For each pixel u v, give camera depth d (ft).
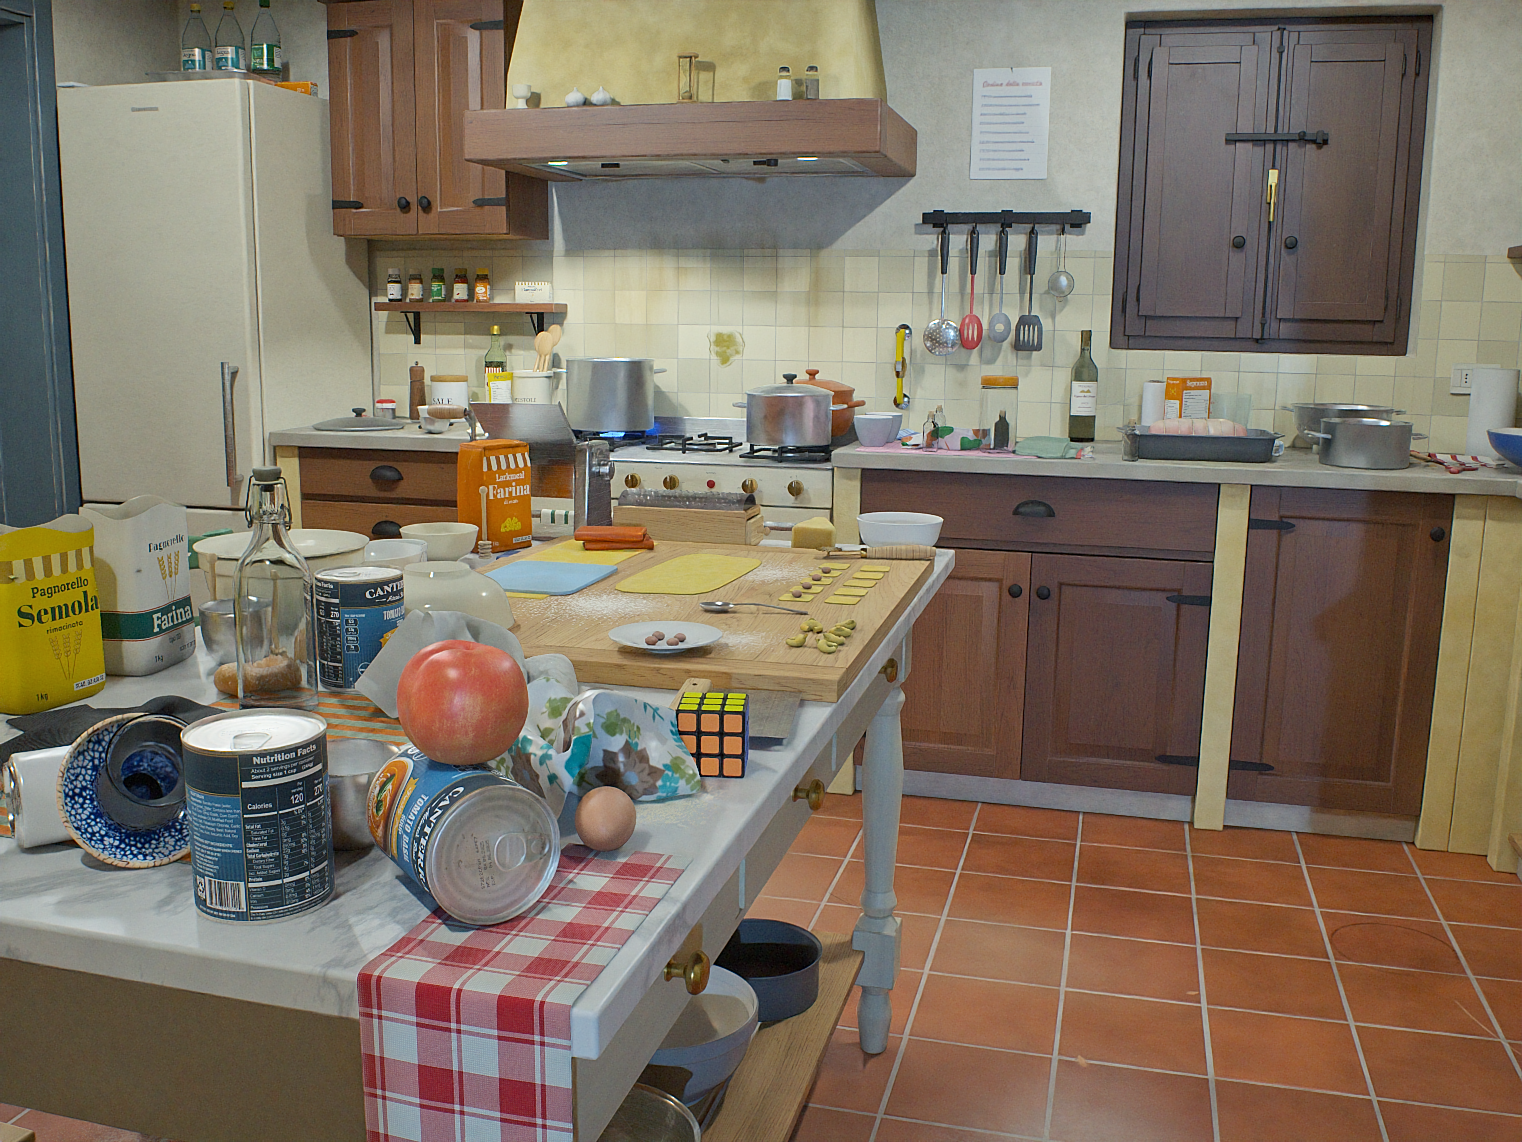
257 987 2.650
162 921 2.798
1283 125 12.207
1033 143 12.487
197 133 12.193
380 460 12.573
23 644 4.154
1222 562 10.819
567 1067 2.491
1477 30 11.403
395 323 14.417
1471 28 11.412
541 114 11.615
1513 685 10.169
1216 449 10.916
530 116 11.643
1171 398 11.801
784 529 11.456
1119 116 12.284
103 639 4.636
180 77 12.641
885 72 12.727
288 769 2.764
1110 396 12.683
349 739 3.318
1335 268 12.305
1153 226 12.622
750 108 11.154
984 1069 7.593
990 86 12.496
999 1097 7.316
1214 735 11.067
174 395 12.720
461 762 2.853
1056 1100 7.289
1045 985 8.577
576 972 2.605
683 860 3.153
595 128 11.515
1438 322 11.856
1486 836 10.652
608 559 6.548
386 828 2.893
